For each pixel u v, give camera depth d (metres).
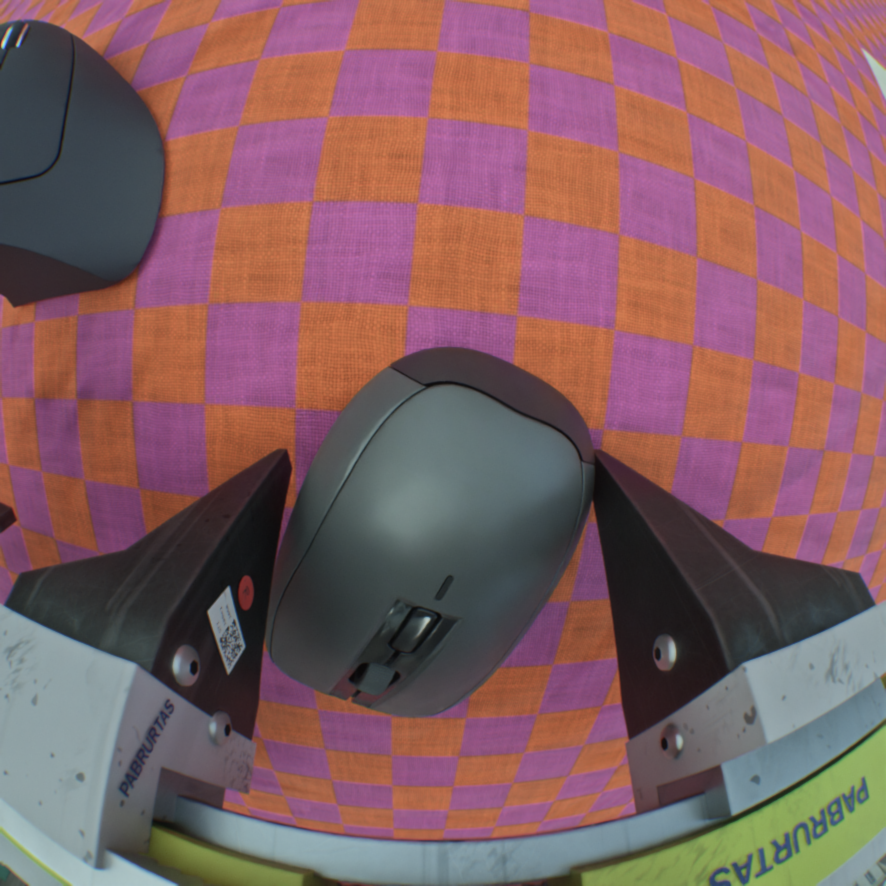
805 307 0.100
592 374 0.100
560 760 0.134
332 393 0.097
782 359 0.103
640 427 0.104
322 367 0.095
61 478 0.095
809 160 0.087
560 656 0.119
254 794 0.132
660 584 0.057
